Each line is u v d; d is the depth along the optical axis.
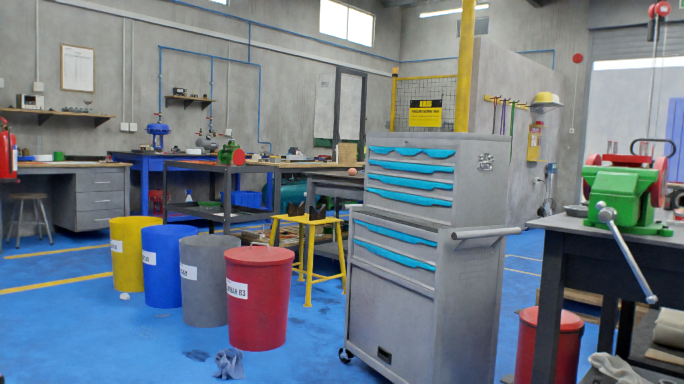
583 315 3.099
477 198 1.803
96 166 4.557
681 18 6.231
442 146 1.810
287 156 4.070
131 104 5.447
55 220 4.817
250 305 2.374
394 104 5.850
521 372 2.006
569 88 7.356
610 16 6.764
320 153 7.893
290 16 7.109
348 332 2.321
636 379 1.719
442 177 1.823
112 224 3.193
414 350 1.884
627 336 2.015
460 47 4.988
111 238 3.227
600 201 1.053
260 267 2.347
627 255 0.997
